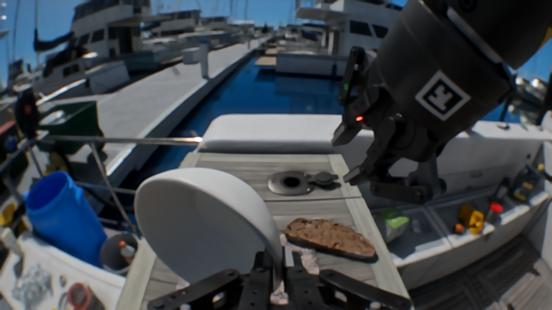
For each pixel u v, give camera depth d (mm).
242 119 761
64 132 1062
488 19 51
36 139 501
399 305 72
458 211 879
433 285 925
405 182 126
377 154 144
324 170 589
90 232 645
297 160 622
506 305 632
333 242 357
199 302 73
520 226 1017
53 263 316
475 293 799
